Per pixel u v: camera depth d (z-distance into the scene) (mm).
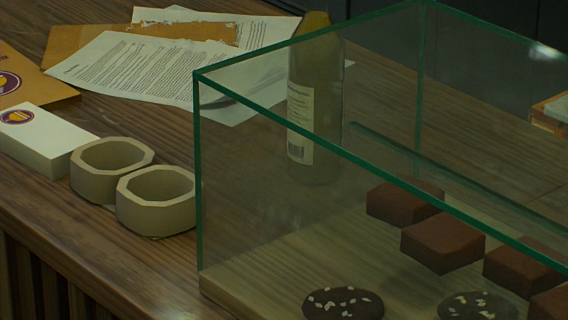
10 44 2343
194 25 2398
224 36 2355
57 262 1806
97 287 1743
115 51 2298
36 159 1953
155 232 1807
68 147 1955
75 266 1771
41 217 1856
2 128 2003
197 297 1696
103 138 1951
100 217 1857
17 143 1975
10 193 1911
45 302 1974
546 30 3680
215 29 2383
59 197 1902
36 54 2308
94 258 1770
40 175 1955
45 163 1940
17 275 2050
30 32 2386
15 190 1918
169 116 2113
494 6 3796
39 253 1838
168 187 1882
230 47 2307
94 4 2494
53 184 1933
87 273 1752
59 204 1886
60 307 1948
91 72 2230
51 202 1890
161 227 1803
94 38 2349
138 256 1775
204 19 2428
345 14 4261
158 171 1877
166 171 1876
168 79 2216
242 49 2304
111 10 2470
